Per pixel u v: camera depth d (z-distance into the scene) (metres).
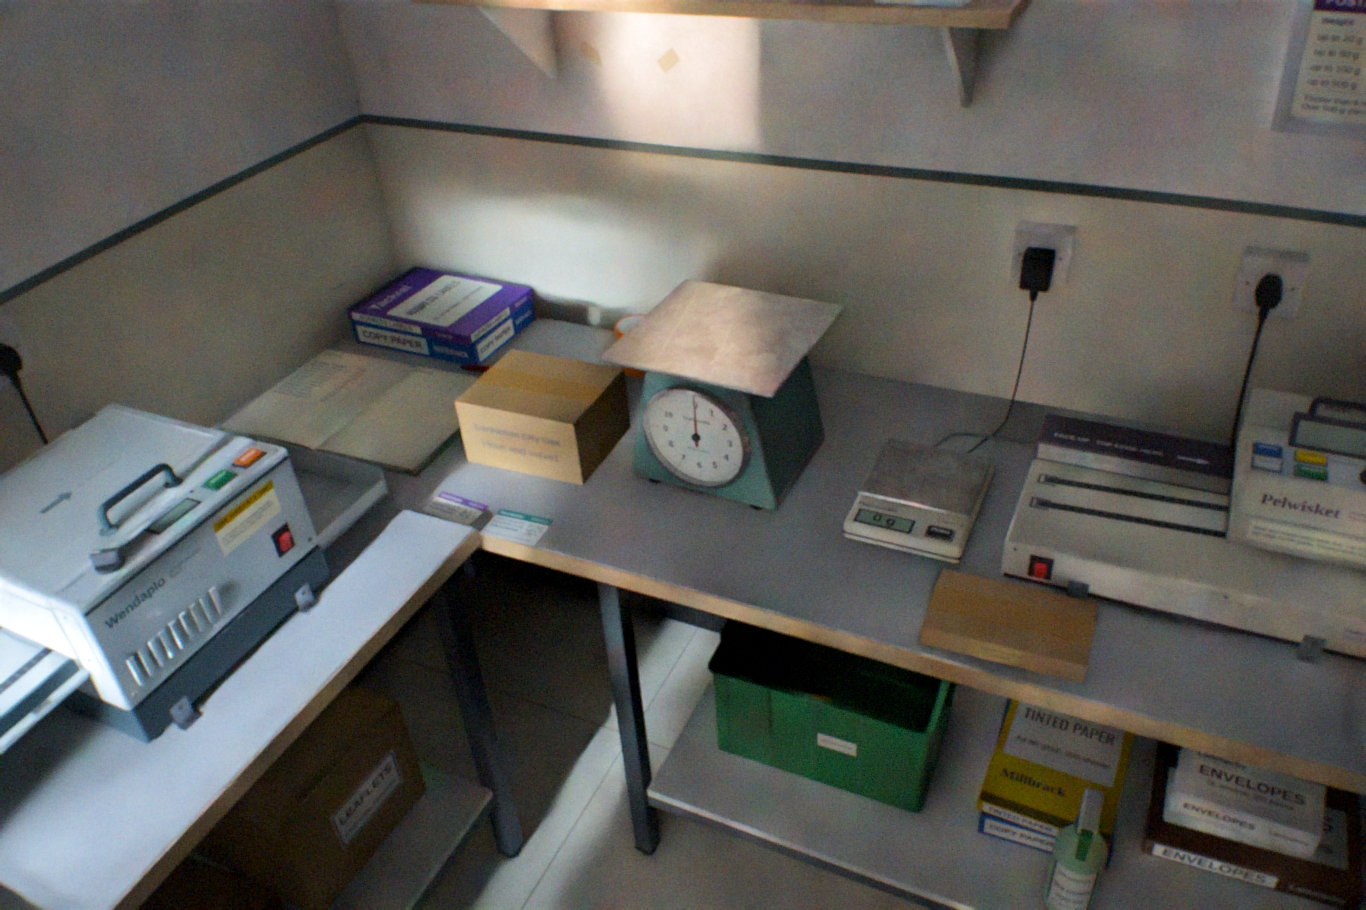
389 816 1.813
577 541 1.567
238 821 1.620
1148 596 1.353
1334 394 1.580
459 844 1.830
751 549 1.528
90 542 1.219
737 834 1.849
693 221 1.892
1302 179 1.438
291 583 1.419
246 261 1.900
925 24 1.308
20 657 1.220
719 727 1.914
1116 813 1.711
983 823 1.767
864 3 1.342
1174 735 1.237
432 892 1.780
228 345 1.901
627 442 1.777
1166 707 1.251
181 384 1.825
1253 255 1.490
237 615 1.345
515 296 2.093
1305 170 1.430
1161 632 1.350
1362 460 1.290
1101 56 1.463
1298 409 1.383
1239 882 1.677
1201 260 1.558
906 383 1.877
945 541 1.463
